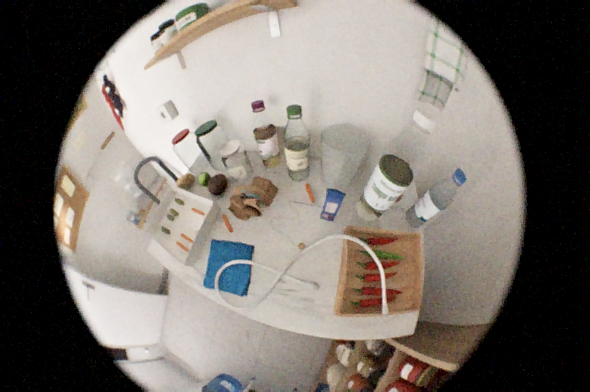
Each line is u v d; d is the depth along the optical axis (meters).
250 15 0.110
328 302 0.264
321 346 0.766
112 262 0.477
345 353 0.544
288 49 0.193
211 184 0.382
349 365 0.369
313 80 0.253
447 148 0.236
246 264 0.315
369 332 0.210
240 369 0.649
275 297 0.280
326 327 0.235
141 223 0.750
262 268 0.315
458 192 0.325
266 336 0.846
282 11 0.104
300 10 0.099
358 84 0.229
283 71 0.246
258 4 0.064
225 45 0.182
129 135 0.529
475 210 0.240
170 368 0.396
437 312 0.283
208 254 0.339
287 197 0.403
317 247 0.329
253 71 0.253
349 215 0.359
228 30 0.143
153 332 0.623
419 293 0.205
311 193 0.389
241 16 0.104
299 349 0.769
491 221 0.137
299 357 0.727
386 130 0.302
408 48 0.097
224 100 0.338
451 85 0.082
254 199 0.323
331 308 0.256
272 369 0.665
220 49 0.191
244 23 0.130
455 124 0.166
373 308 0.234
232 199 0.376
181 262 0.300
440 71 0.070
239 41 0.176
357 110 0.287
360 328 0.220
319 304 0.264
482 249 0.162
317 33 0.147
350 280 0.276
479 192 0.218
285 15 0.114
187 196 0.440
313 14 0.105
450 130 0.190
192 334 0.808
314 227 0.353
